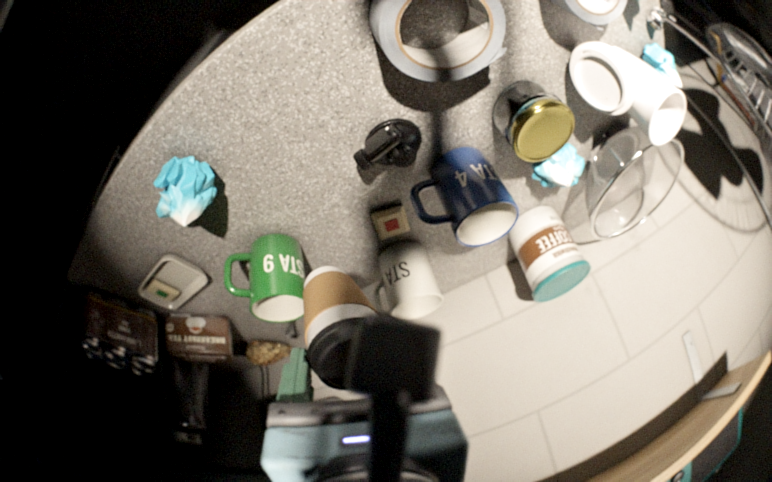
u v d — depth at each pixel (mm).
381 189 432
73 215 1130
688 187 540
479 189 358
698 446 171
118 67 747
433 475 118
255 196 384
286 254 427
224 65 246
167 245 398
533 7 261
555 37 294
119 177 284
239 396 823
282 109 306
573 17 270
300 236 462
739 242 400
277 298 460
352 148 369
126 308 449
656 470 214
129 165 280
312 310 250
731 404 164
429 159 411
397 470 76
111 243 353
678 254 505
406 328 93
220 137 306
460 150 398
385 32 228
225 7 799
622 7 212
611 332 524
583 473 406
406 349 90
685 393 366
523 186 496
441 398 161
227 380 870
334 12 239
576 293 595
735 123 470
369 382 84
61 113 673
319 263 523
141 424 985
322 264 527
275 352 700
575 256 484
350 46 272
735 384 200
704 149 536
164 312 526
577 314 575
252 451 716
